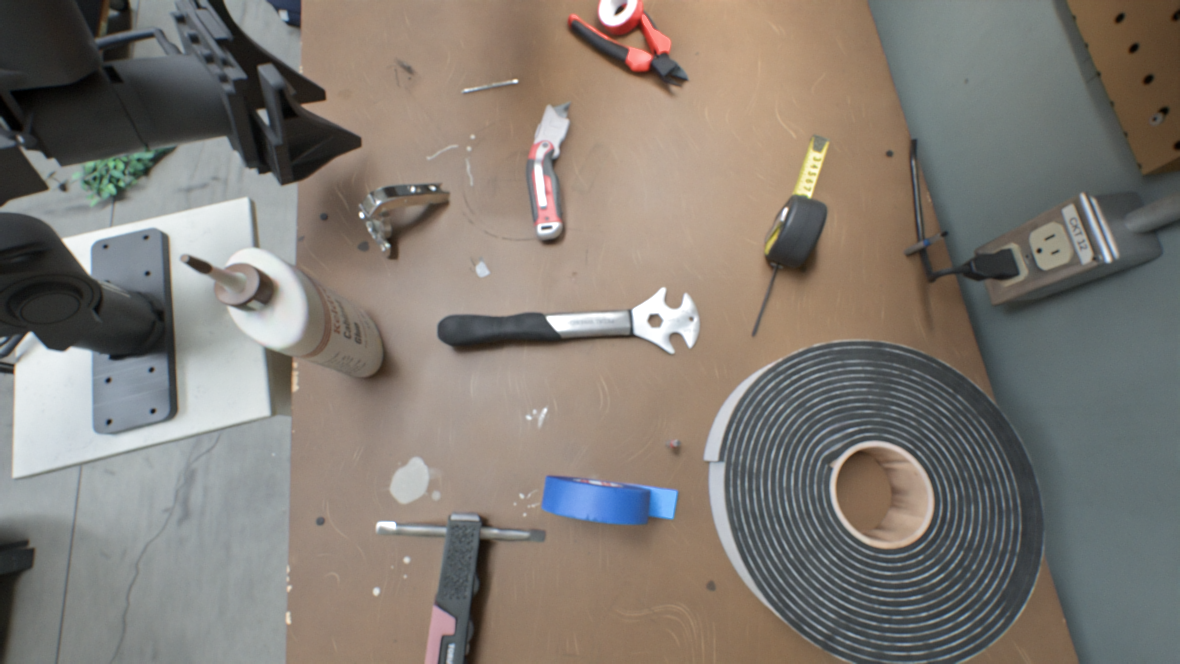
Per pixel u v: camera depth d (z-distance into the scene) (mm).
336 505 448
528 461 456
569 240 509
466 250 507
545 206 493
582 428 463
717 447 415
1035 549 388
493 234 511
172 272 489
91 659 1186
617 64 561
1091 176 390
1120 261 349
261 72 337
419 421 466
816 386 420
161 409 447
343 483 453
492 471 454
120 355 459
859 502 445
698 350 480
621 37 570
